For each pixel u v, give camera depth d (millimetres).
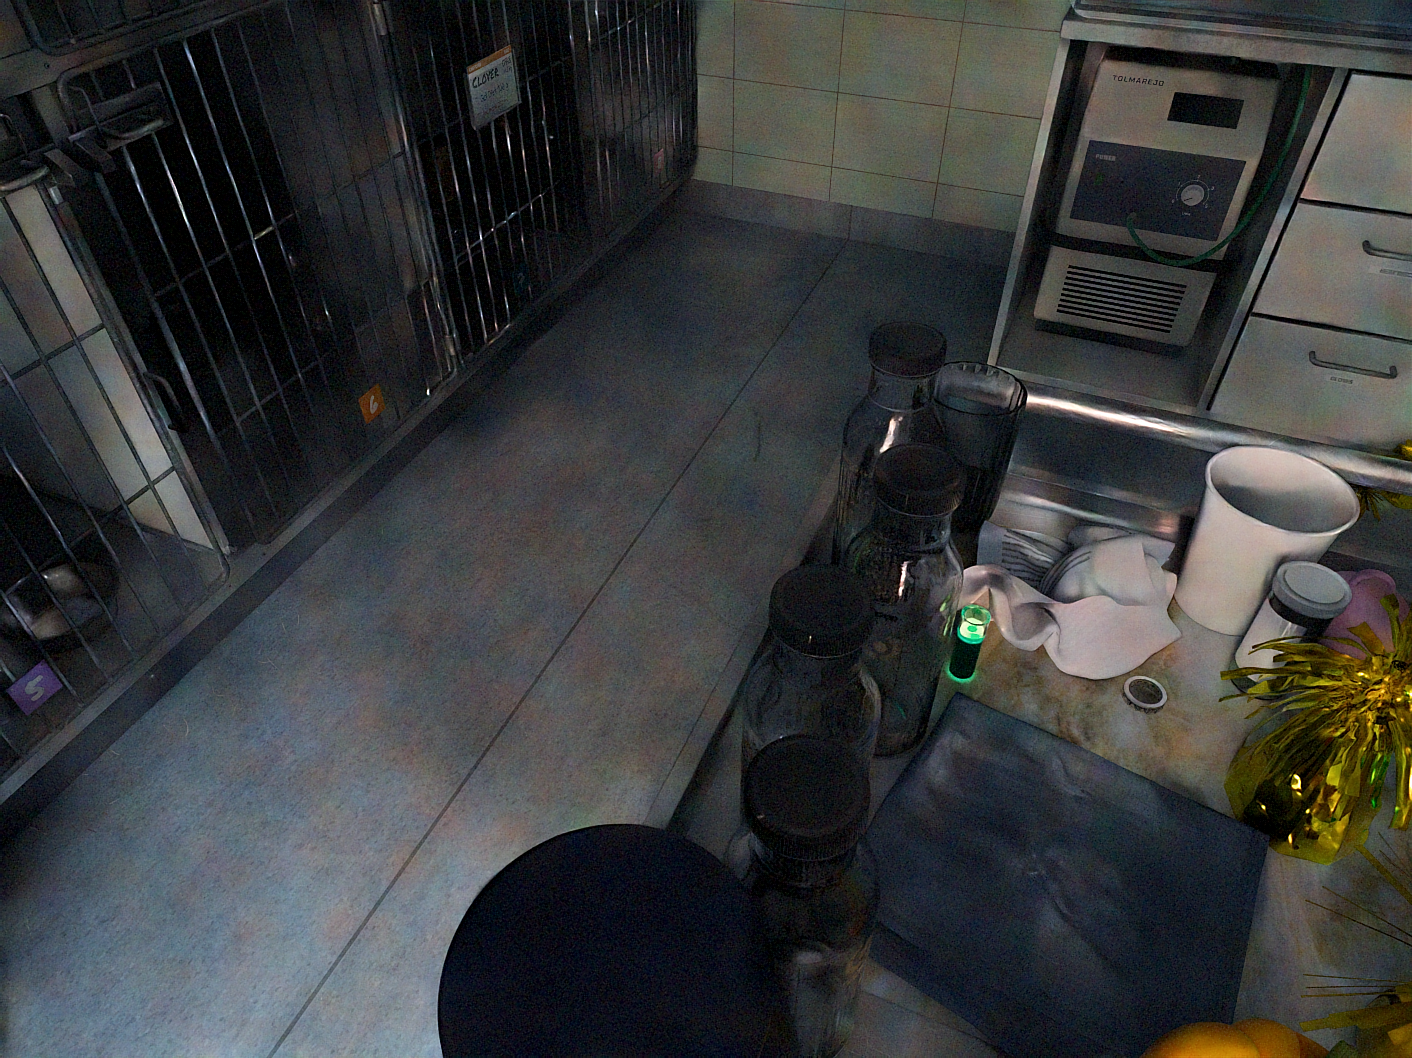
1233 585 555
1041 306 2241
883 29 2403
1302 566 512
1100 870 466
